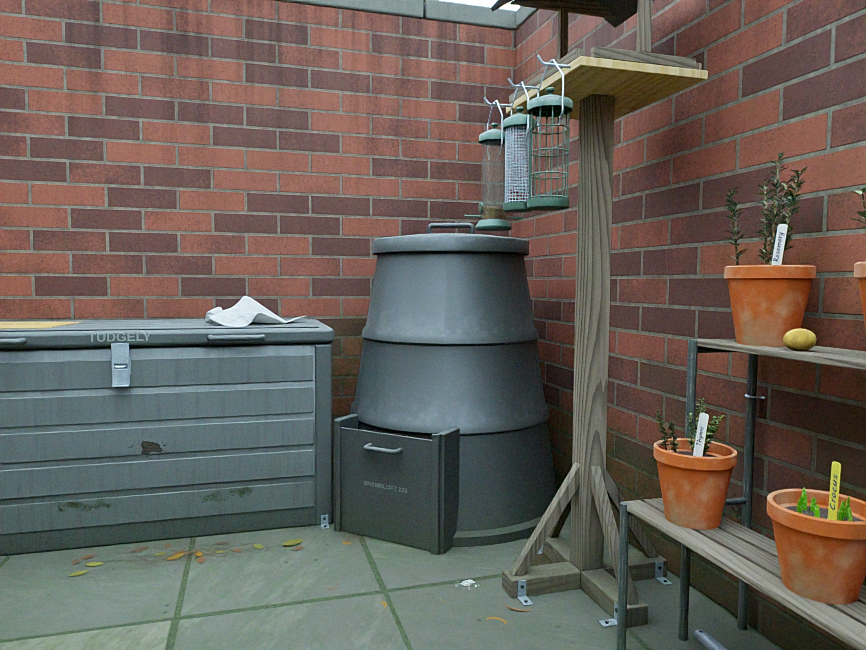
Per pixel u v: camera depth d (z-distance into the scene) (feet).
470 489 5.834
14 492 5.486
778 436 4.183
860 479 3.624
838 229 3.739
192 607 4.656
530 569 4.994
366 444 5.904
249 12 7.259
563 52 5.336
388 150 7.805
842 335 3.723
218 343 5.845
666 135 5.259
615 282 6.017
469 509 5.817
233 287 7.407
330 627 4.397
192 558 5.480
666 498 3.766
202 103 7.184
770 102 4.212
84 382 5.581
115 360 5.593
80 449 5.607
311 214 7.599
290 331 6.013
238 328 5.992
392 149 7.818
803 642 4.014
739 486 4.523
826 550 2.766
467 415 5.887
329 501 6.253
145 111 7.028
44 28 6.709
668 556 5.304
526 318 6.378
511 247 6.197
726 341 4.047
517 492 6.002
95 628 4.373
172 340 5.725
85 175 6.906
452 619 4.511
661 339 5.357
